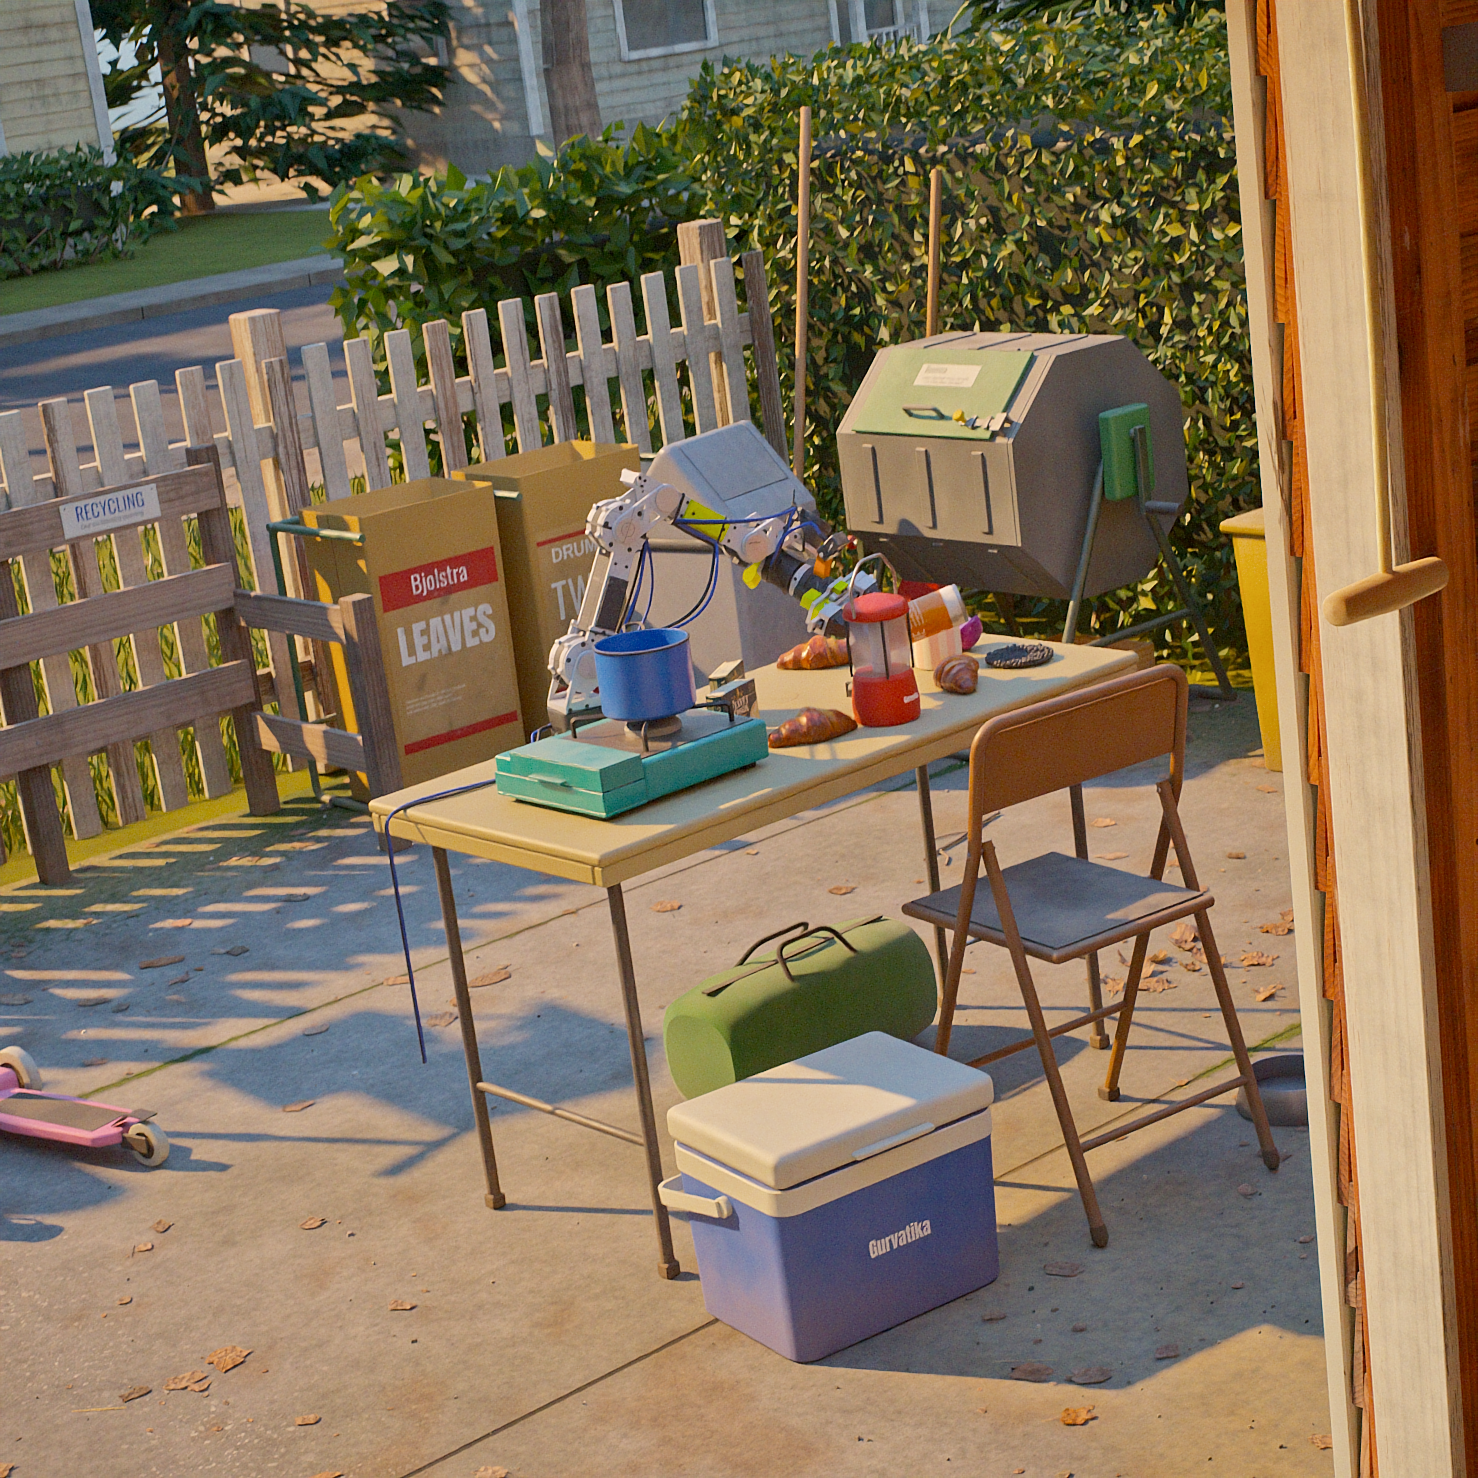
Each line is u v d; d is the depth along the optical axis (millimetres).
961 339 7088
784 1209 3997
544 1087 5230
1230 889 5793
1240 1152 4578
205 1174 5037
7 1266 4764
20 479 6838
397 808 4481
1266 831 6120
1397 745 2067
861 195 7884
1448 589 2073
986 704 4642
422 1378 4187
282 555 7434
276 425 7267
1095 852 6130
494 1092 4636
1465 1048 2165
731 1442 3891
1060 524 6725
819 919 5938
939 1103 4115
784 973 4953
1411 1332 2214
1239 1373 3895
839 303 8205
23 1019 5971
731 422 8236
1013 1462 3746
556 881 6419
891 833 6445
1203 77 6840
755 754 4432
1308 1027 2236
